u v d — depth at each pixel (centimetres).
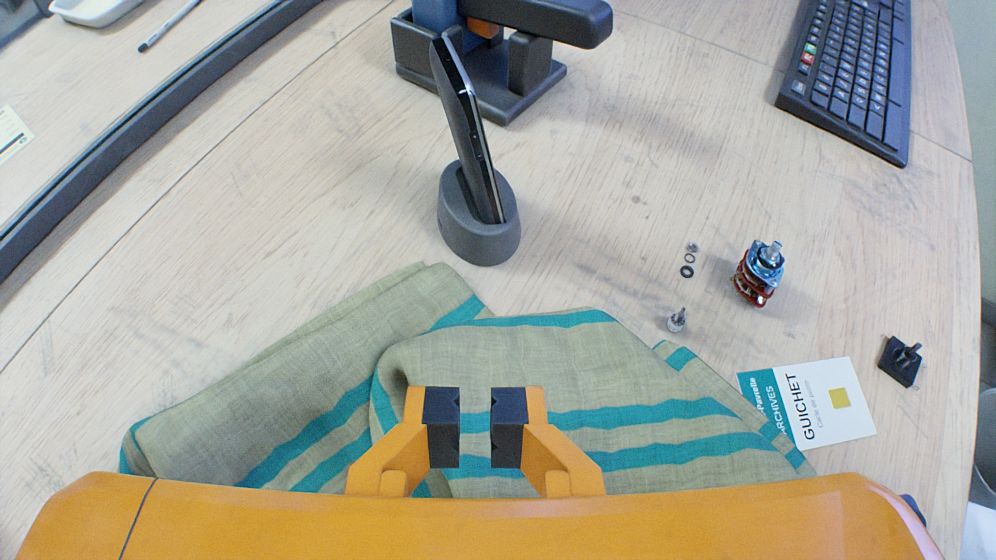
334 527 10.5
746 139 43.3
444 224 36.1
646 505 11.1
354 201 39.3
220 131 43.9
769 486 11.4
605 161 41.5
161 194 40.0
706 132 43.6
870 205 39.7
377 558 9.9
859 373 31.7
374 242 37.3
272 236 37.6
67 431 29.4
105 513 10.1
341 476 28.0
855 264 36.4
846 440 29.3
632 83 46.9
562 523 10.7
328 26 52.3
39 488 27.2
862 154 42.9
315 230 37.9
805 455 29.0
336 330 31.2
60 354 32.3
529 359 30.1
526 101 43.3
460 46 42.7
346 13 53.6
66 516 9.8
